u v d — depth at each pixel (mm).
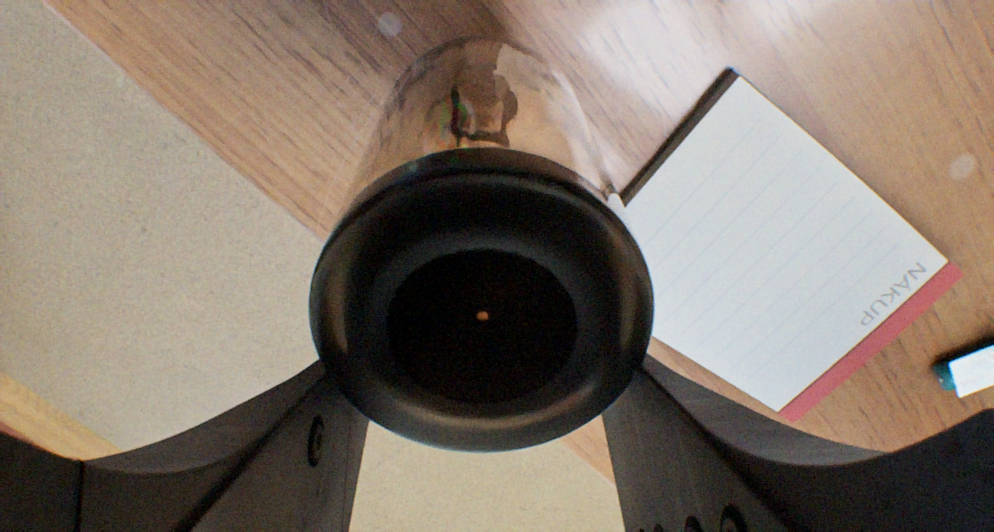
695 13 227
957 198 265
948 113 245
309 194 262
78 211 1137
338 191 261
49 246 1173
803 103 244
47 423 1408
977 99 242
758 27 229
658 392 103
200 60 233
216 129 247
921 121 247
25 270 1200
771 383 306
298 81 238
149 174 1102
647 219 260
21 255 1183
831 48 233
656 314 285
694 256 269
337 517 121
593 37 231
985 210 268
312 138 250
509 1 224
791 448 75
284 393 102
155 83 237
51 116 1043
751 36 231
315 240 1173
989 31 229
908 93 241
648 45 232
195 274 1209
